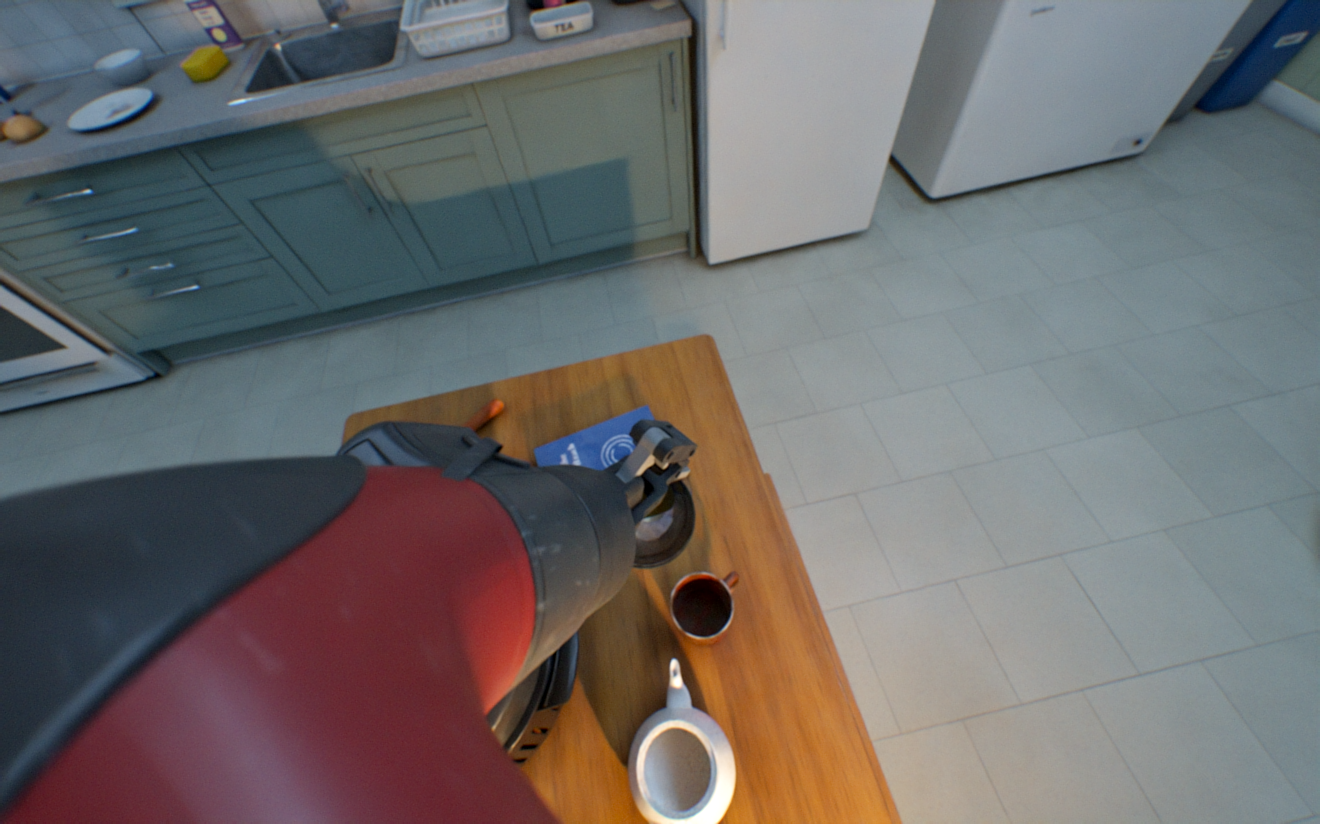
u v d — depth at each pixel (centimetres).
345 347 219.6
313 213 178.6
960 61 191.8
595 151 180.7
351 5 179.7
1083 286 195.2
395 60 156.1
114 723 6.5
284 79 179.3
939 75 204.1
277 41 175.6
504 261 209.0
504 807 8.5
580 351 204.1
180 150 154.5
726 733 66.9
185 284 189.6
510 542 15.4
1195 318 181.9
